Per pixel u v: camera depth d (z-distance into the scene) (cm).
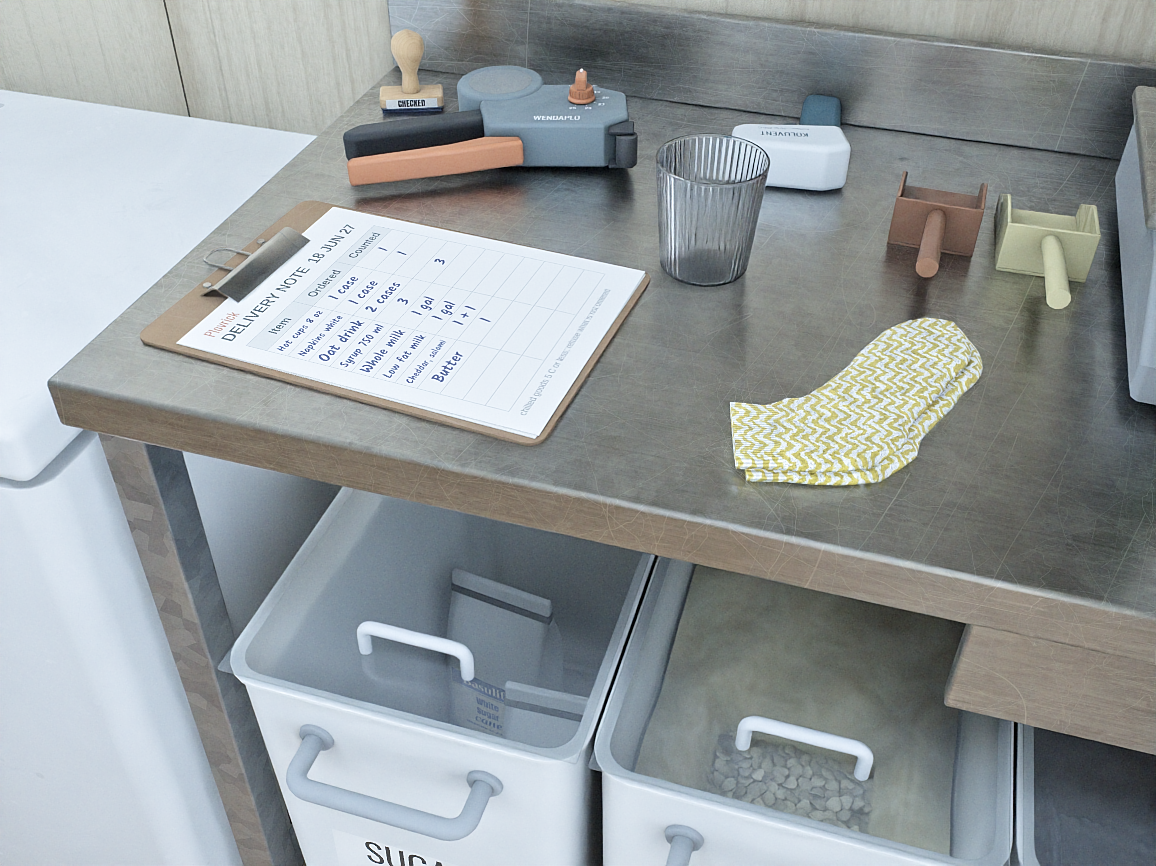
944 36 105.2
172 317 84.0
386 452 73.0
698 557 70.3
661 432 74.7
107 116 123.2
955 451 73.4
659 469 71.8
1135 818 103.0
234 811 115.4
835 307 86.3
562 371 79.0
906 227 92.3
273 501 123.3
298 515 129.8
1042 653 69.6
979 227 90.3
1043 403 77.4
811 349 82.0
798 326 84.3
